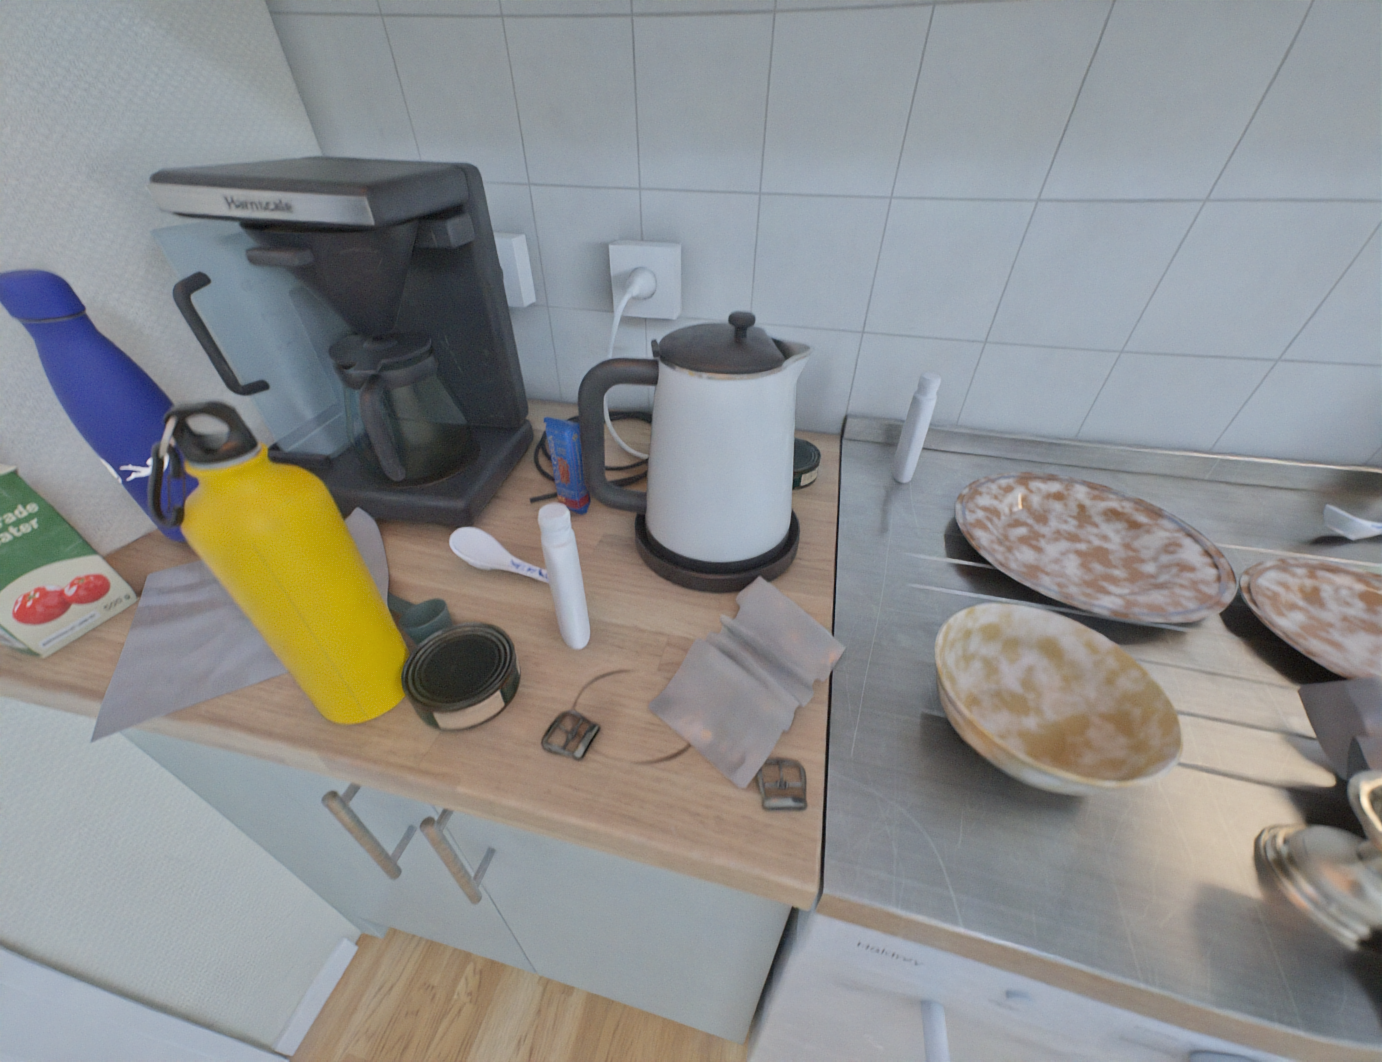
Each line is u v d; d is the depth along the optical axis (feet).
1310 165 1.713
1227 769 1.292
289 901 2.868
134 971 2.202
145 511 1.810
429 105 2.175
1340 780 1.279
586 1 1.870
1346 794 1.254
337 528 1.128
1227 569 1.740
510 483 2.241
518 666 1.451
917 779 1.257
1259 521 2.065
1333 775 1.288
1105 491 2.097
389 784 1.303
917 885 1.086
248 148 2.115
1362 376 2.002
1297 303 1.916
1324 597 1.724
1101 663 1.339
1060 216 1.910
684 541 1.688
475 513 1.968
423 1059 3.024
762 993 2.300
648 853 1.175
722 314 2.391
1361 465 2.167
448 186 1.629
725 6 1.792
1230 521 2.064
